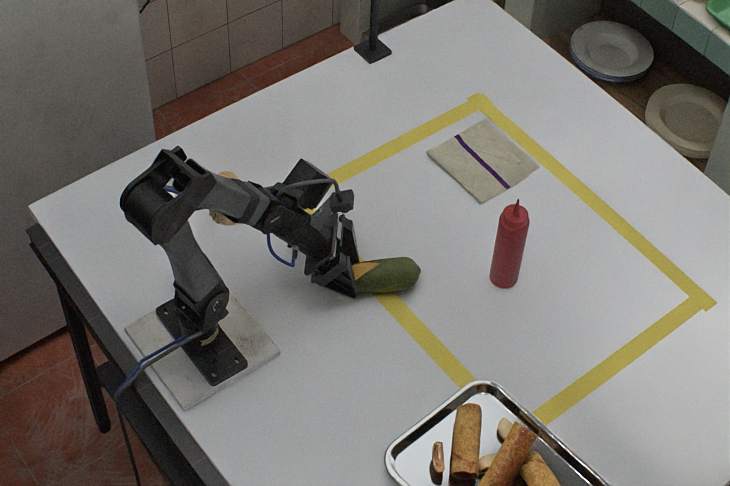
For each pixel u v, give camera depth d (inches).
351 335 78.03
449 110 92.45
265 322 78.47
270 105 92.14
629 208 86.38
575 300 80.57
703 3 94.27
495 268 79.92
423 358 77.03
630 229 85.01
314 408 74.22
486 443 72.91
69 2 88.16
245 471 71.05
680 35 95.41
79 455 106.63
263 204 70.67
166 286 80.12
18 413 109.24
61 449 106.94
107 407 110.23
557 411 74.61
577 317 79.62
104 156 102.22
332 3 145.24
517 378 76.22
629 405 75.05
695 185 88.23
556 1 114.37
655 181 88.32
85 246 82.17
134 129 102.51
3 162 94.53
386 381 75.75
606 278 81.93
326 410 74.16
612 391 75.74
